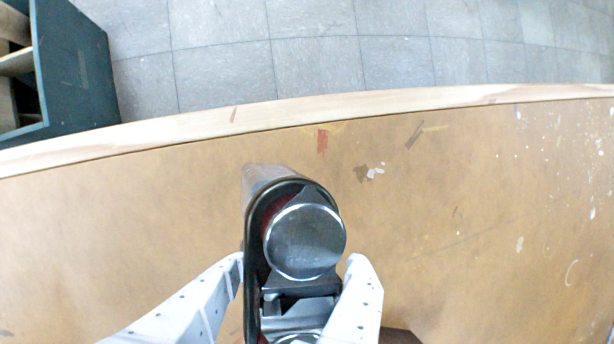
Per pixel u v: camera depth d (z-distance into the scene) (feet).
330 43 3.111
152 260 0.574
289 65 3.040
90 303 0.550
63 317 0.536
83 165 0.516
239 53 2.902
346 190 0.656
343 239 0.311
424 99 0.675
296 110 0.606
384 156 0.668
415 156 0.689
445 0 3.388
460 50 3.531
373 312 0.258
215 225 0.597
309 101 0.610
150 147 0.548
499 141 0.755
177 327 0.239
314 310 0.332
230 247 0.611
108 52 2.536
